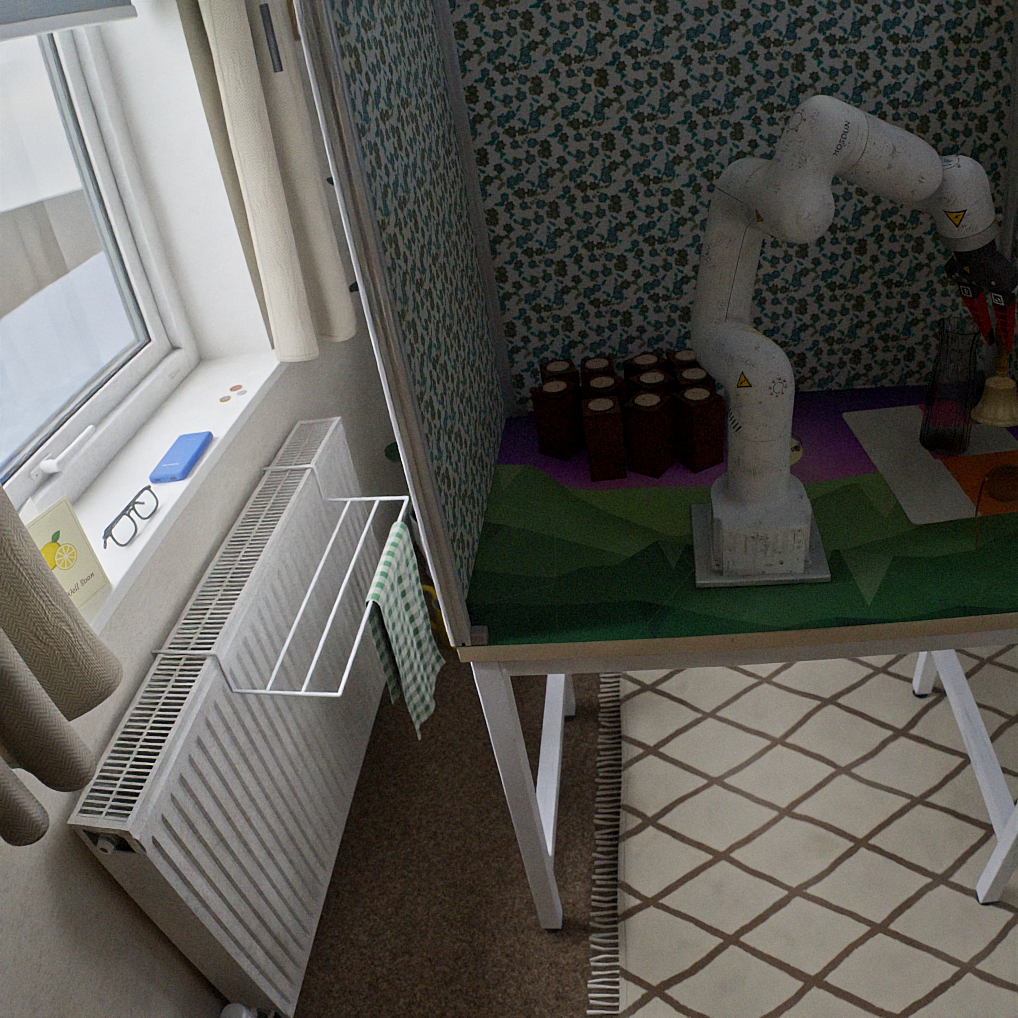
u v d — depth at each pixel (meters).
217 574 1.322
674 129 1.174
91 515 1.214
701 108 1.150
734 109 1.145
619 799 1.695
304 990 1.411
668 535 1.128
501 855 1.622
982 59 1.042
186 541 1.306
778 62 1.095
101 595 1.029
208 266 1.572
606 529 1.160
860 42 1.059
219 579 1.282
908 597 0.950
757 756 1.719
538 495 1.257
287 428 1.734
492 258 1.326
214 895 1.056
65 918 0.903
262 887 1.186
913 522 1.062
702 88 1.132
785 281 1.295
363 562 1.780
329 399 1.985
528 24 1.103
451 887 1.574
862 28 1.047
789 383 0.911
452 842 1.665
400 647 1.416
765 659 0.986
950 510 1.068
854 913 1.374
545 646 0.993
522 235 1.299
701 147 1.185
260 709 1.263
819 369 1.379
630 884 1.517
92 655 0.801
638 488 1.233
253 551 1.338
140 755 0.984
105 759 0.982
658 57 1.113
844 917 1.372
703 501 1.181
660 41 1.099
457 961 1.435
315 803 1.421
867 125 0.772
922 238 1.220
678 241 1.277
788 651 0.975
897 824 1.510
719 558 1.035
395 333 0.773
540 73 1.145
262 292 1.635
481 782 1.788
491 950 1.446
